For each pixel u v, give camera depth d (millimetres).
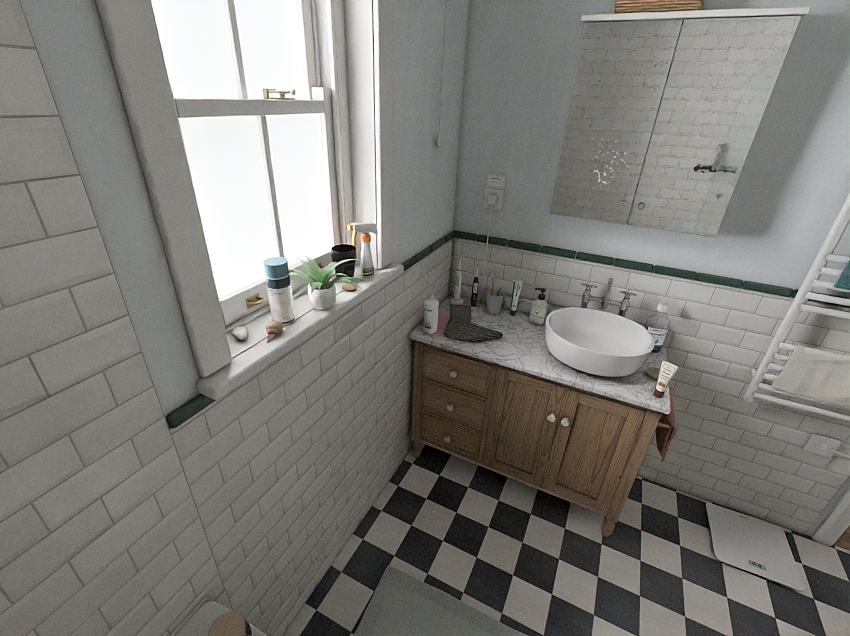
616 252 1683
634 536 1778
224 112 873
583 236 1715
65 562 687
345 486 1564
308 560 1441
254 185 1011
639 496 1960
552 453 1702
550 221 1750
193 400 835
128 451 737
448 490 1954
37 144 525
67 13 528
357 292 1235
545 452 1716
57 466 638
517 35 1526
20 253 536
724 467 1847
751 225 1447
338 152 1216
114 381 686
